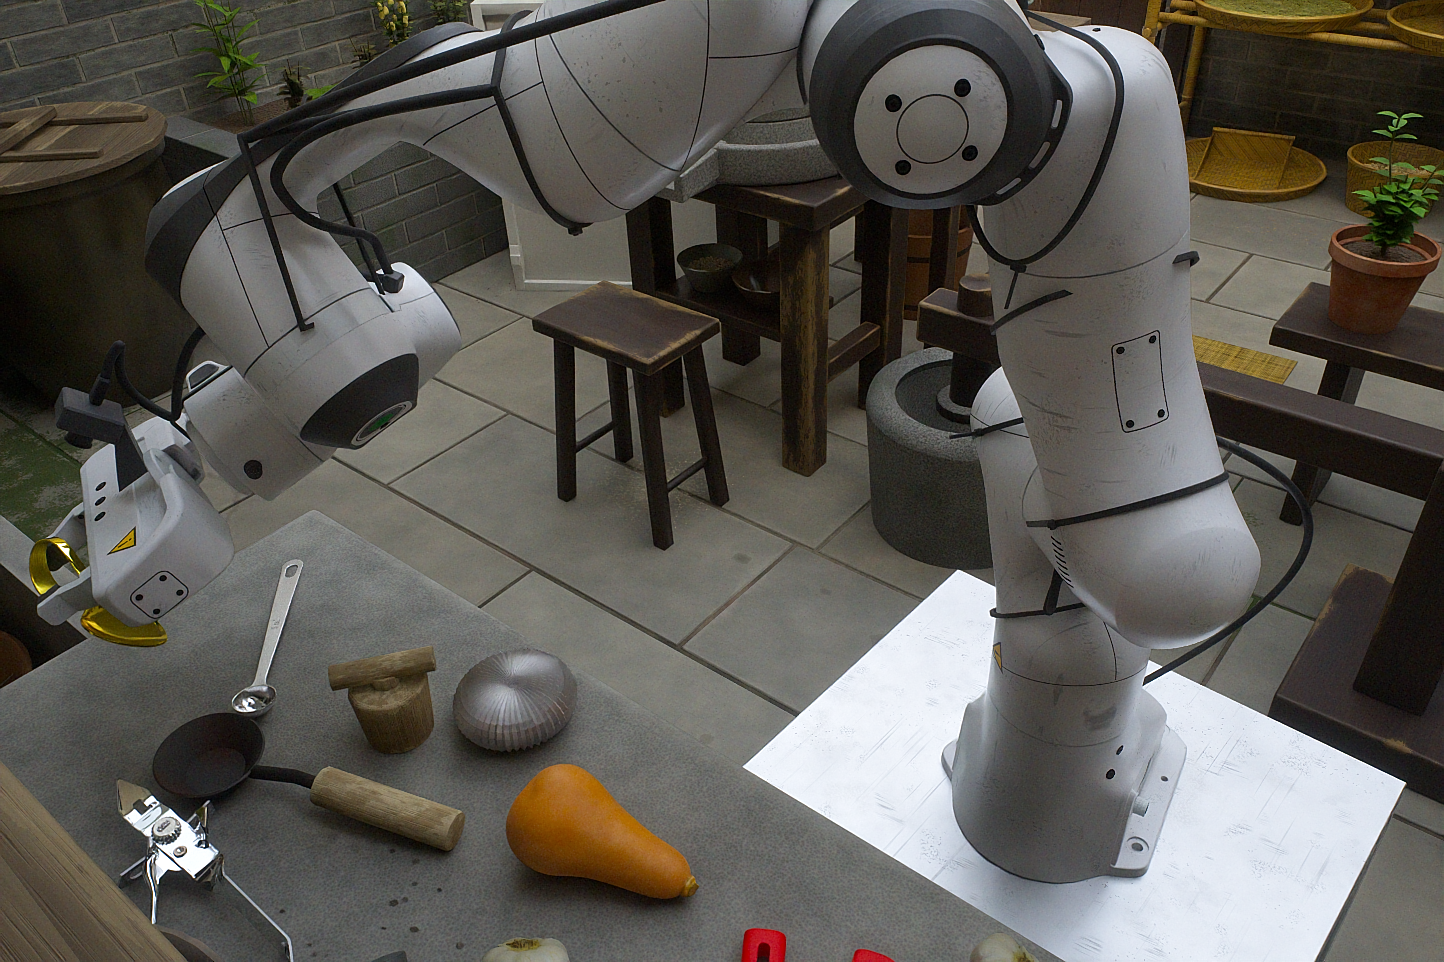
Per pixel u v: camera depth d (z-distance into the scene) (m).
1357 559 2.109
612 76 0.542
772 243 3.019
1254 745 0.995
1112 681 0.787
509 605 2.101
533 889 0.707
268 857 0.734
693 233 3.032
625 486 2.394
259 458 0.747
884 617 2.033
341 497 2.403
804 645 1.984
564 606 2.093
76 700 0.857
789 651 1.973
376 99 0.602
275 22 3.186
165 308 2.660
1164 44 3.848
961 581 1.188
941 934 0.671
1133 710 0.829
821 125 0.518
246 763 0.793
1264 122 3.790
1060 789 0.850
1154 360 0.632
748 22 0.531
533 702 0.787
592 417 2.622
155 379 2.743
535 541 2.254
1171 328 0.629
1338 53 3.558
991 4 0.492
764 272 2.368
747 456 2.466
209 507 0.750
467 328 3.009
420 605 0.929
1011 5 0.521
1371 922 1.513
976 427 0.816
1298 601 2.024
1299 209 3.418
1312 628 1.869
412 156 3.040
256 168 0.640
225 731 0.803
